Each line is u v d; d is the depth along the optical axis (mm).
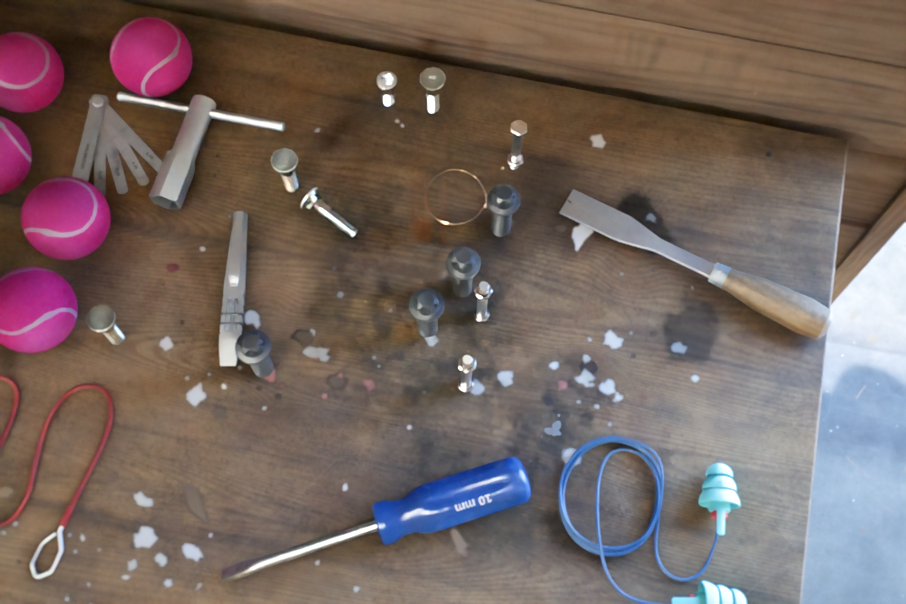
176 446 931
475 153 1032
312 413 943
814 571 1766
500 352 965
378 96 1052
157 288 980
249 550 902
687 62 1006
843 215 1199
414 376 956
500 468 887
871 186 1134
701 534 913
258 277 985
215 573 896
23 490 916
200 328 968
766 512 920
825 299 987
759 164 1033
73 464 925
